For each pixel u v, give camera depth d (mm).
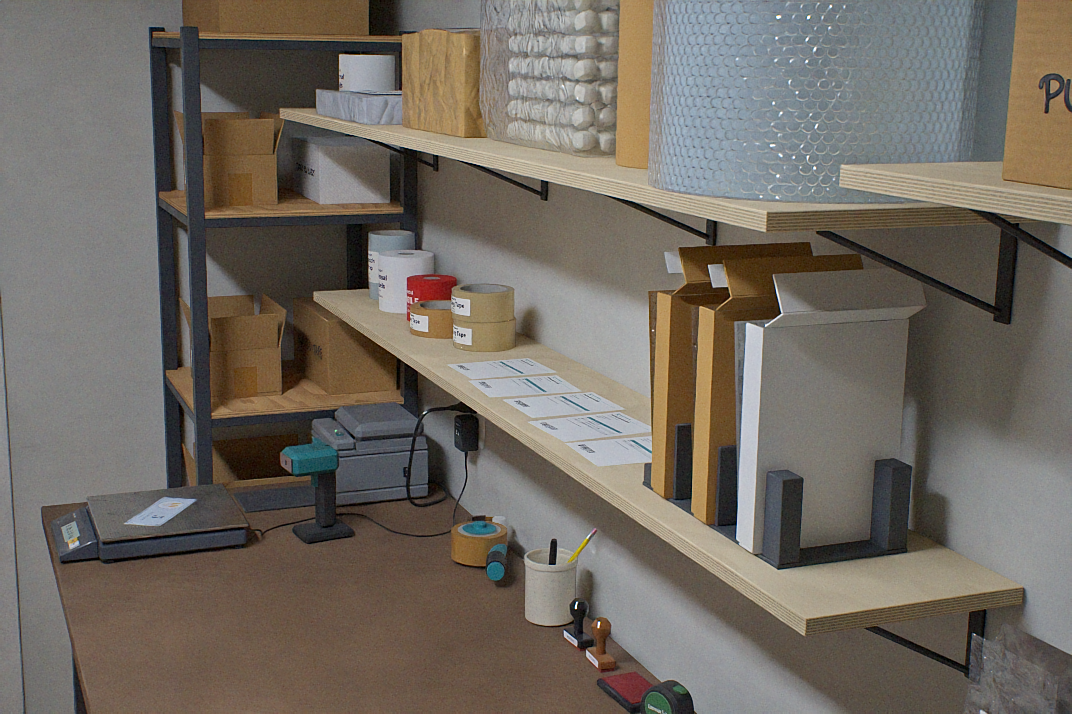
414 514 2793
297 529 2652
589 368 2270
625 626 2220
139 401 3331
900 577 1394
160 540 2530
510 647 2186
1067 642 1333
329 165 3009
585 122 1753
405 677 2077
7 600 3299
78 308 3239
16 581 3300
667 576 2076
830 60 1227
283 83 3308
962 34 1294
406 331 2537
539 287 2451
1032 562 1368
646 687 2026
